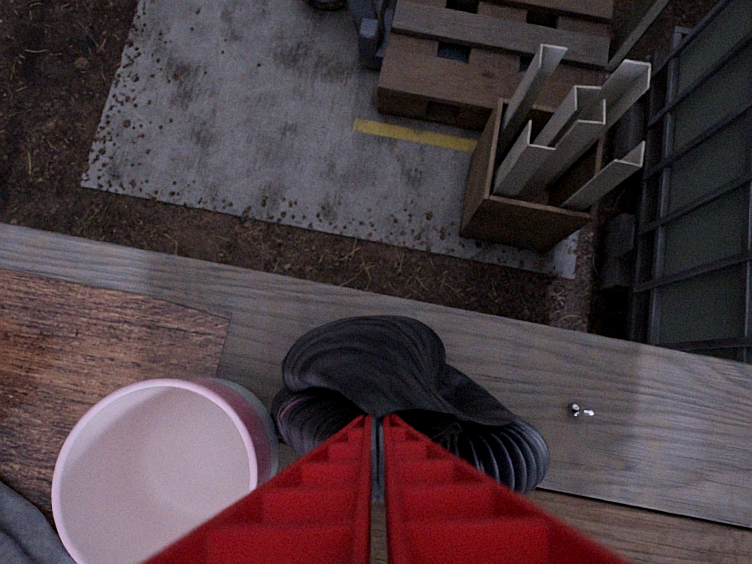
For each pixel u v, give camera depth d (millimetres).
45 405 449
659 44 1463
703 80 963
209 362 461
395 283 1297
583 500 449
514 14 1321
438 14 1288
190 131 1357
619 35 1363
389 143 1369
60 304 467
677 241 982
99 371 456
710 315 843
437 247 1315
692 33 1028
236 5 1438
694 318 884
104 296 470
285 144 1358
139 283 474
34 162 1330
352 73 1407
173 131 1355
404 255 1314
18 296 467
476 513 77
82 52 1399
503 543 63
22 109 1360
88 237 1295
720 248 849
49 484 436
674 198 1022
